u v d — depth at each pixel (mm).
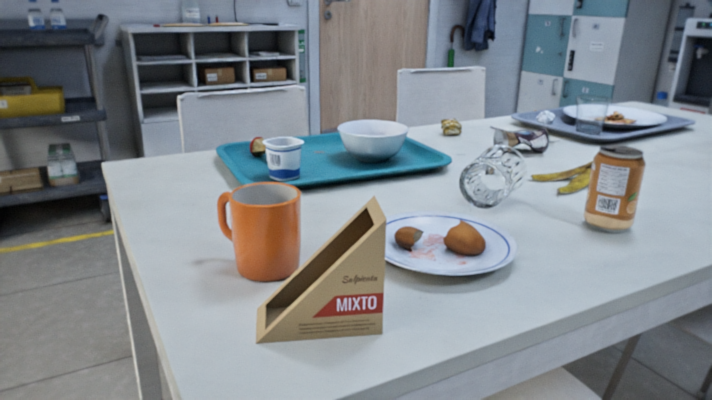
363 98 3686
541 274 643
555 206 856
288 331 508
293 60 3065
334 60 3496
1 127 2296
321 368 475
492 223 735
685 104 3241
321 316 507
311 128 3556
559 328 559
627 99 3692
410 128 1358
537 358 563
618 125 1321
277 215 586
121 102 2969
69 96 2840
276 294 553
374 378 463
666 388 1556
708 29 3060
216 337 516
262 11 3179
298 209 610
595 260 680
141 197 871
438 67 3901
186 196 878
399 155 1108
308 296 498
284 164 927
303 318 505
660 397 1520
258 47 3209
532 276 638
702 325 1077
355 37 3516
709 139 1288
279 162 925
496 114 4310
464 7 3846
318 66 3443
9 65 2673
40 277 2119
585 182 942
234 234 608
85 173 2788
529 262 672
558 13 3868
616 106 1522
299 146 936
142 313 1134
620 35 3472
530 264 667
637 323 639
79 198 2944
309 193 898
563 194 910
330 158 1081
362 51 3571
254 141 1067
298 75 3069
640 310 633
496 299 588
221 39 3093
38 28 2490
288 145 974
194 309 562
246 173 982
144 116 2800
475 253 665
